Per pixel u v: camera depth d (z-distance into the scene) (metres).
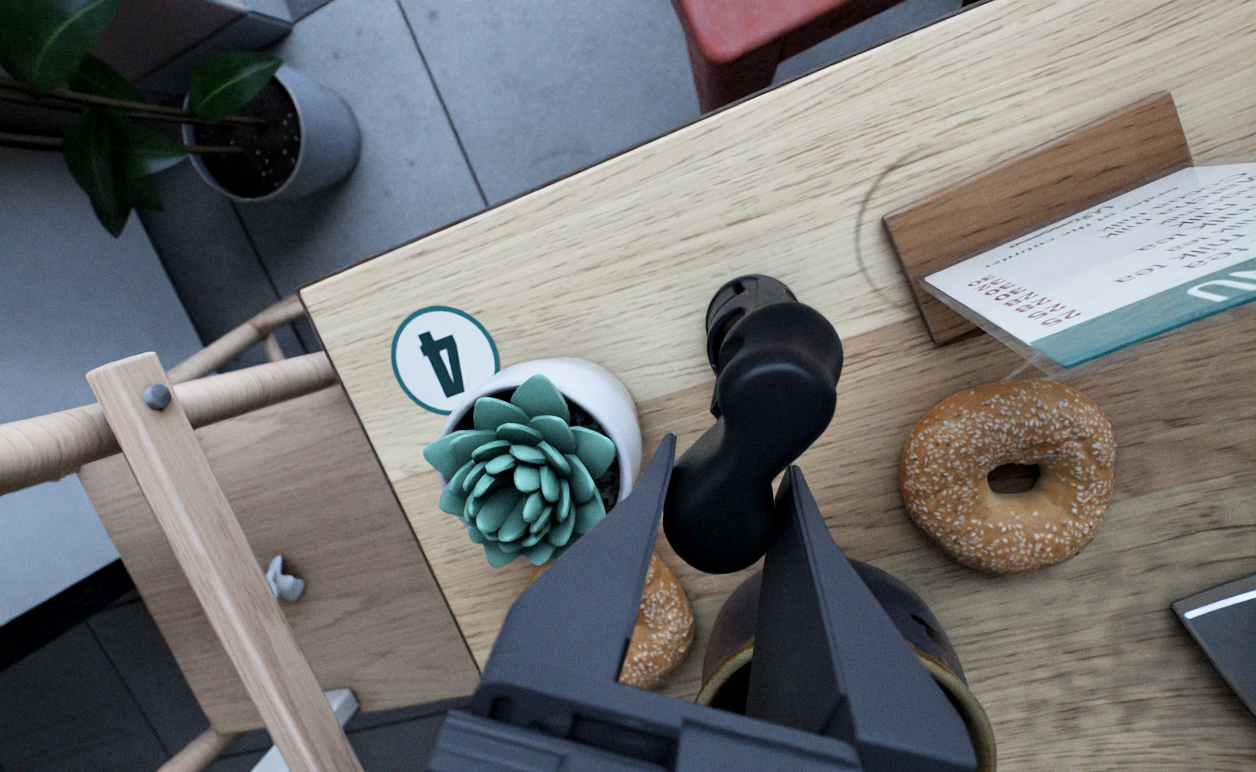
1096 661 0.333
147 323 1.085
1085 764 0.349
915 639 0.267
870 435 0.324
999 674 0.344
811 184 0.300
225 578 0.349
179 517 0.337
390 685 0.653
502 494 0.272
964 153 0.286
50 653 1.517
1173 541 0.311
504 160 1.043
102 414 0.344
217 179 0.970
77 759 1.591
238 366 1.226
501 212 0.328
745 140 0.300
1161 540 0.312
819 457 0.332
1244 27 0.259
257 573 0.368
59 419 0.326
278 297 1.177
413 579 0.616
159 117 0.823
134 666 1.482
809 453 0.332
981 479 0.298
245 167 0.953
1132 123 0.265
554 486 0.261
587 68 0.986
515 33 0.992
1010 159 0.278
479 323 0.345
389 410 0.368
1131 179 0.270
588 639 0.116
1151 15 0.262
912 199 0.294
